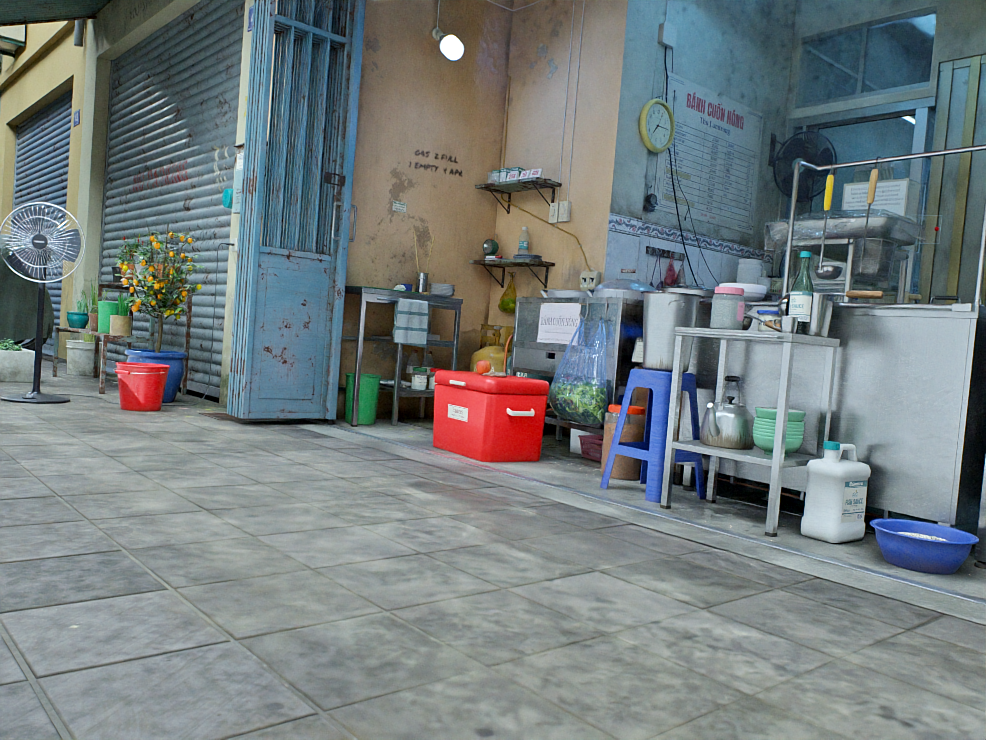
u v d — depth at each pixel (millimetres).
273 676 1233
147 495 2360
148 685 1170
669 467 2758
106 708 1094
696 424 3005
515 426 3527
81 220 7418
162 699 1132
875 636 1634
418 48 4764
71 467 2671
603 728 1150
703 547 2274
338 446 3587
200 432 3678
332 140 4277
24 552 1735
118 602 1488
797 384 2775
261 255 4004
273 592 1608
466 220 5104
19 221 4264
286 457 3195
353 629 1448
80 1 6728
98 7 7034
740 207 5377
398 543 2061
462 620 1536
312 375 4234
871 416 2564
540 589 1767
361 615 1524
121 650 1281
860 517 2496
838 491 2431
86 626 1365
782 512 2875
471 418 3547
